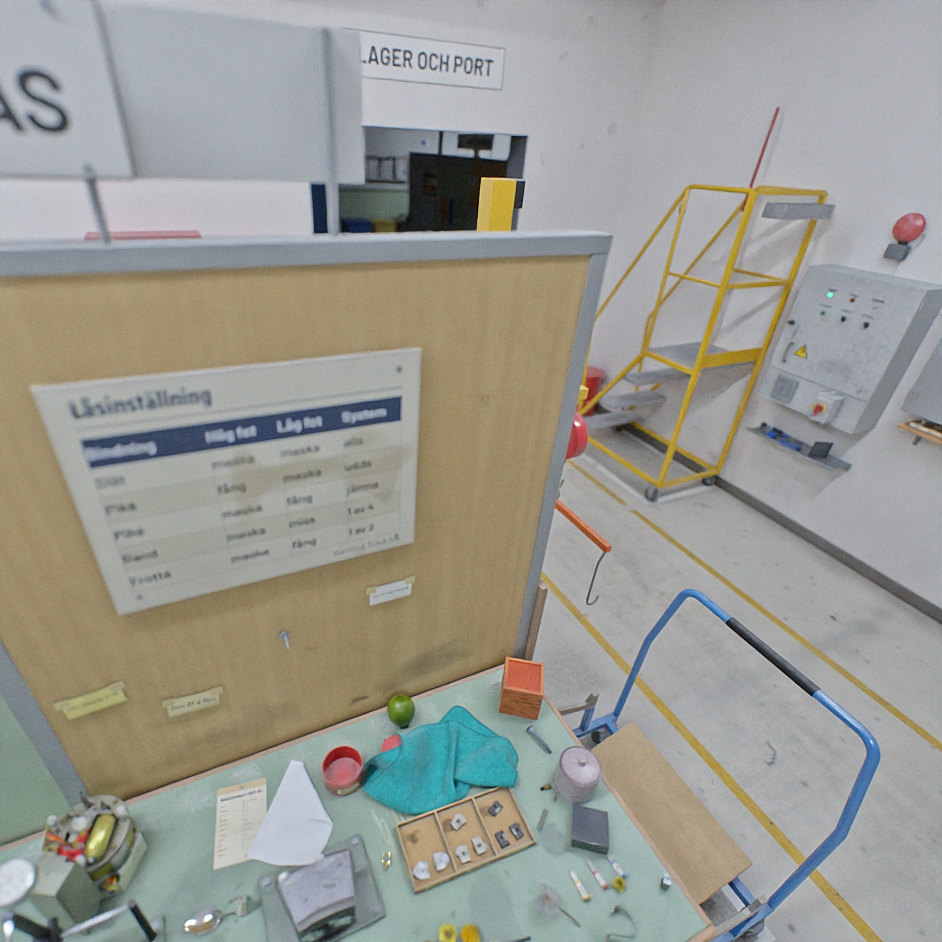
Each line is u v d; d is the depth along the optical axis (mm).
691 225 3889
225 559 960
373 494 1023
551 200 4163
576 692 2492
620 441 4675
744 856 1704
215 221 3315
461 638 1396
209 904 1023
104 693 1008
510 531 1257
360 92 722
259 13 2906
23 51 557
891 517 3091
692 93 3691
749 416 3764
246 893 1040
